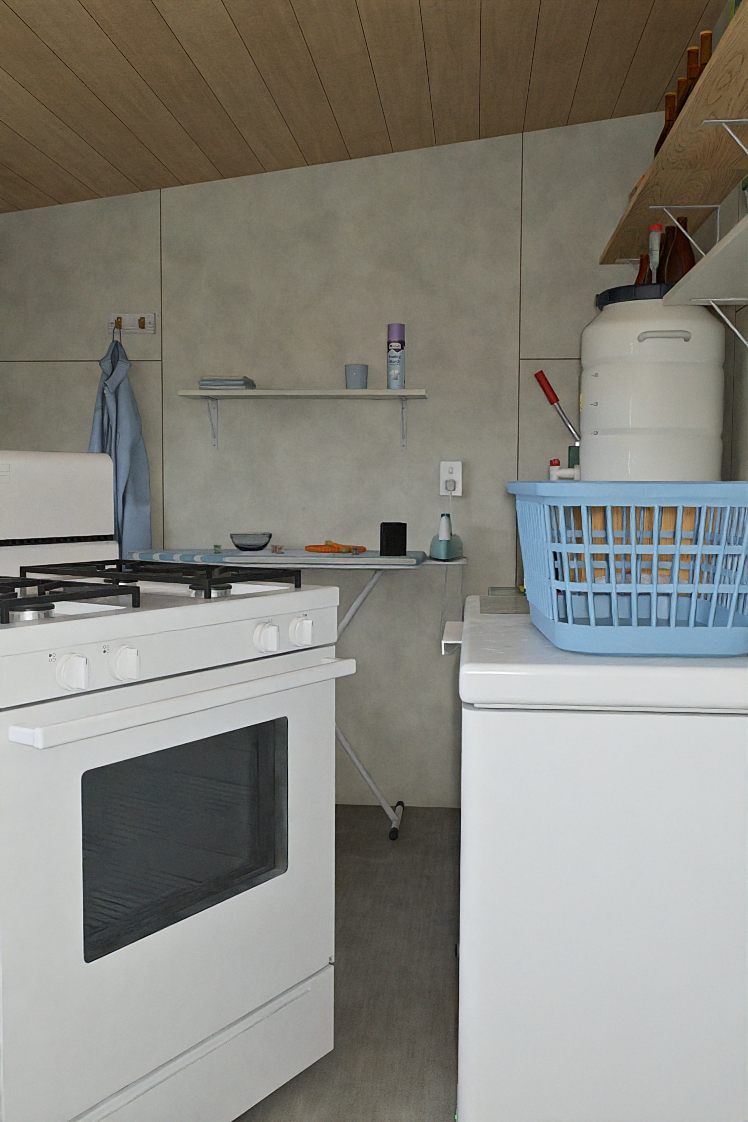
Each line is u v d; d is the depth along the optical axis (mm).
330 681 2064
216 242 3759
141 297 3794
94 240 3793
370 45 2784
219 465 3814
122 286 3797
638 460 2505
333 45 2756
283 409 3781
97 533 2344
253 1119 1956
